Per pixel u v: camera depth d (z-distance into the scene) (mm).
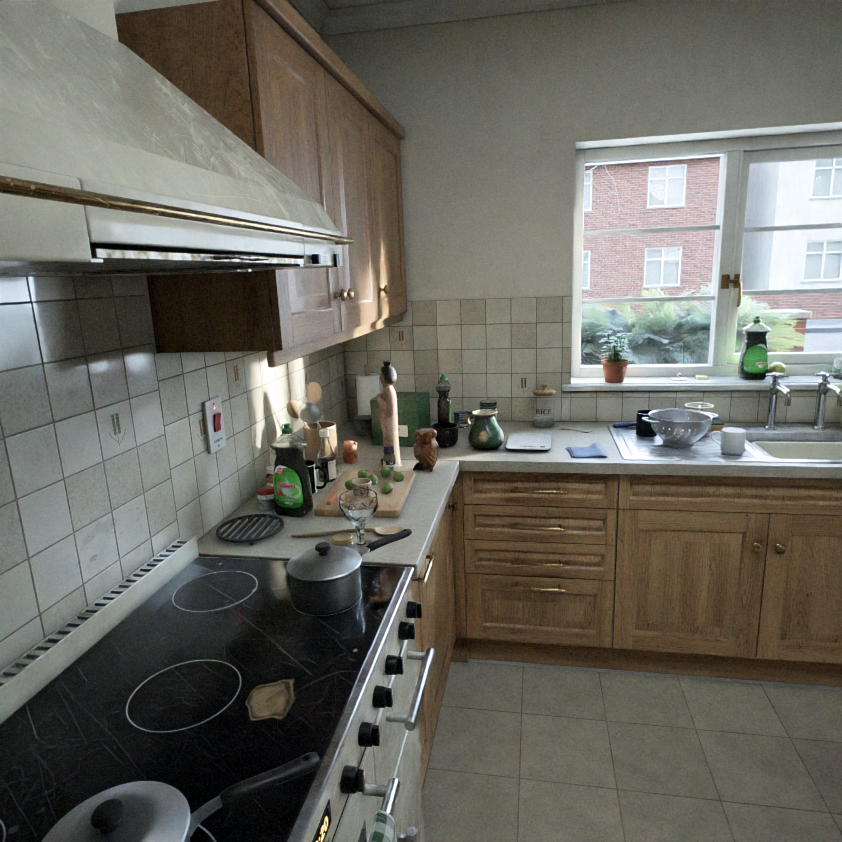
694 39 2321
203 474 1652
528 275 2633
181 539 1511
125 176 625
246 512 1809
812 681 2297
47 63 649
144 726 945
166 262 804
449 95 2521
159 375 1456
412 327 2770
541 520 2278
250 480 1925
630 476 2173
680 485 2157
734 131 2390
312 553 1292
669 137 2455
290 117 1439
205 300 1402
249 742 904
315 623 1209
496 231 2614
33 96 564
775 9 2253
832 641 2190
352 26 2517
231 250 824
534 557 2314
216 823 770
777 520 2117
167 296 1417
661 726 2140
